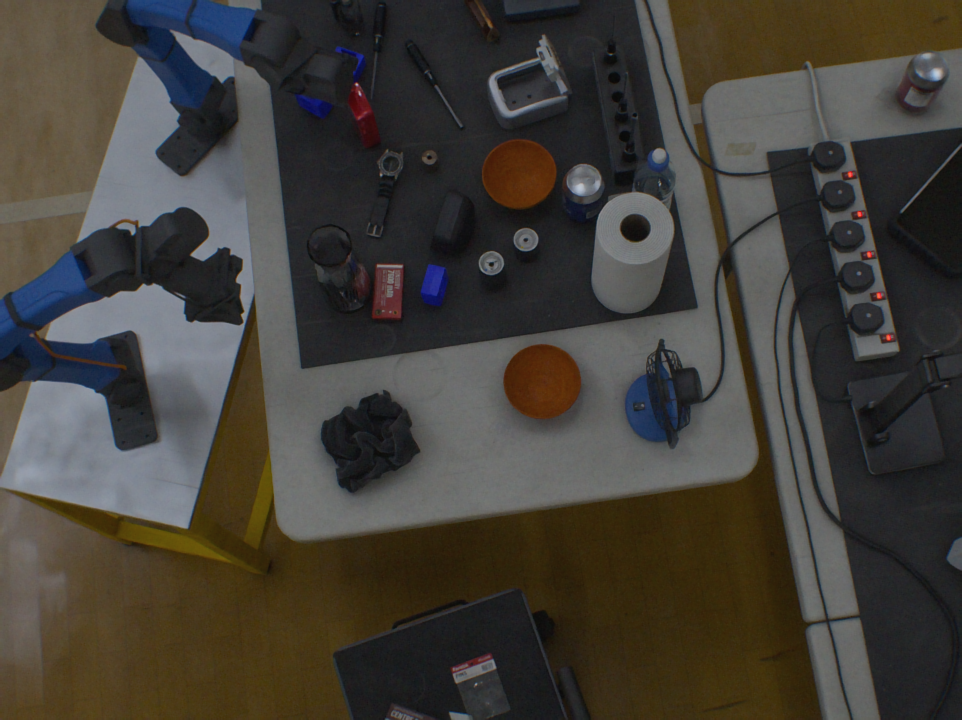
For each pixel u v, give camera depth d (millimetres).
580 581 2715
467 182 2166
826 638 1945
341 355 2090
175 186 2292
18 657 2710
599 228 1891
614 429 2045
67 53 3103
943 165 2105
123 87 3072
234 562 2573
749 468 2021
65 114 3058
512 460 2037
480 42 2237
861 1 3068
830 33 3047
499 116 2165
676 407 2032
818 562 1977
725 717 2629
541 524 2751
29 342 1888
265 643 2702
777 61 3031
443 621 2211
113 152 2315
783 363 2065
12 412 2860
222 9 1883
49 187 3007
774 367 2064
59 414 2184
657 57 2222
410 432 2009
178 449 2160
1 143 3043
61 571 2758
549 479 2027
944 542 1974
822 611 1956
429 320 2101
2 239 2975
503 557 2735
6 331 1750
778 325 2083
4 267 2956
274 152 2198
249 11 1882
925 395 2024
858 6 3064
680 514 2747
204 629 2714
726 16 3069
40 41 3115
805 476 2014
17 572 2760
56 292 1739
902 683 1919
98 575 2753
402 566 2737
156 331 2219
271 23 1879
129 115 2334
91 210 2285
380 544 2751
